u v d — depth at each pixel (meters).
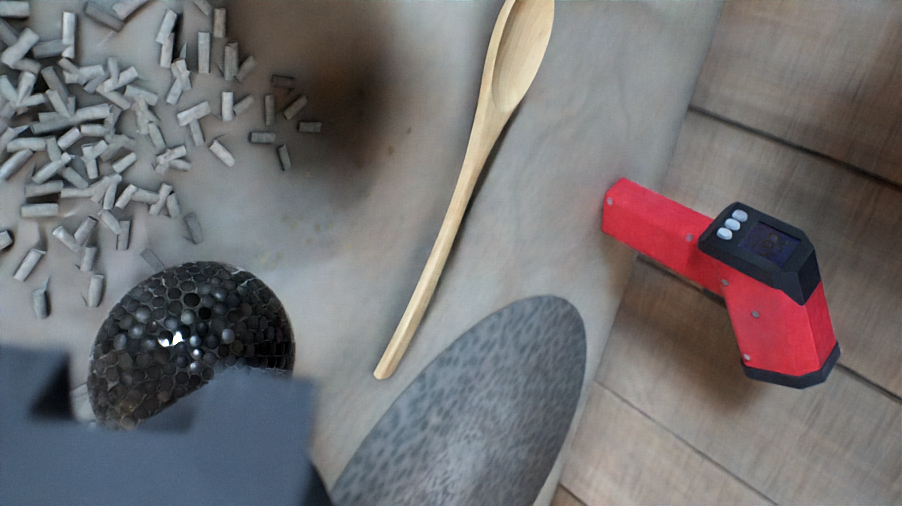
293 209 0.278
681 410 0.633
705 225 0.475
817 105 0.506
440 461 0.483
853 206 0.502
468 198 0.349
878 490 0.528
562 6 0.364
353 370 0.360
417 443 0.444
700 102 0.565
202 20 0.215
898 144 0.476
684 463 0.642
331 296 0.320
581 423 0.717
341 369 0.351
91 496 0.050
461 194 0.344
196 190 0.240
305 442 0.061
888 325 0.502
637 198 0.502
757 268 0.429
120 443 0.055
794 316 0.435
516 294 0.471
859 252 0.506
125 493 0.051
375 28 0.271
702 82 0.561
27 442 0.053
